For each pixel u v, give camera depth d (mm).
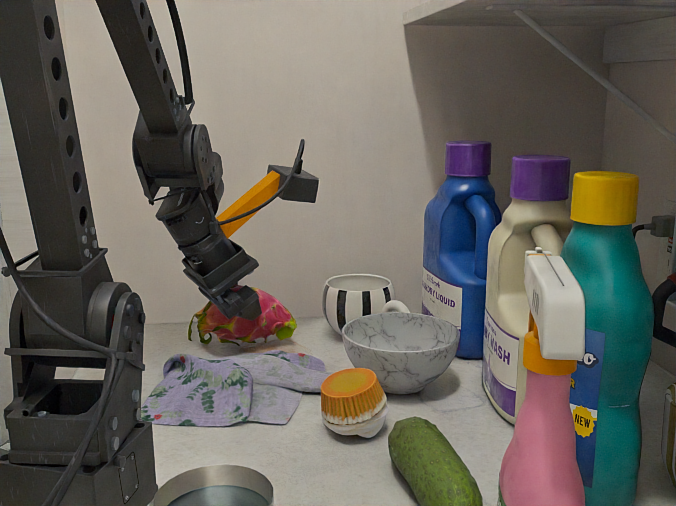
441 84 1129
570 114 1164
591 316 545
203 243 858
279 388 789
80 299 531
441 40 1114
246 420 729
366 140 1137
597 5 809
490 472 637
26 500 529
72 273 525
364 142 1137
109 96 1079
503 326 719
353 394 674
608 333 538
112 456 536
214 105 1099
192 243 877
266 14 1076
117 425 539
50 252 529
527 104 1152
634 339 538
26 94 478
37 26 459
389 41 1105
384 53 1109
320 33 1091
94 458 518
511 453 472
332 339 967
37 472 521
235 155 1120
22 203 1035
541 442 445
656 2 781
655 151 1024
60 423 518
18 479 527
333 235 1167
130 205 1120
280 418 735
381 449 678
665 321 1011
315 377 831
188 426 724
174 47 1073
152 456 592
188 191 856
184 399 754
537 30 817
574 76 1150
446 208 896
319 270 1178
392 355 743
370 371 709
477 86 1136
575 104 1161
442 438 602
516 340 699
